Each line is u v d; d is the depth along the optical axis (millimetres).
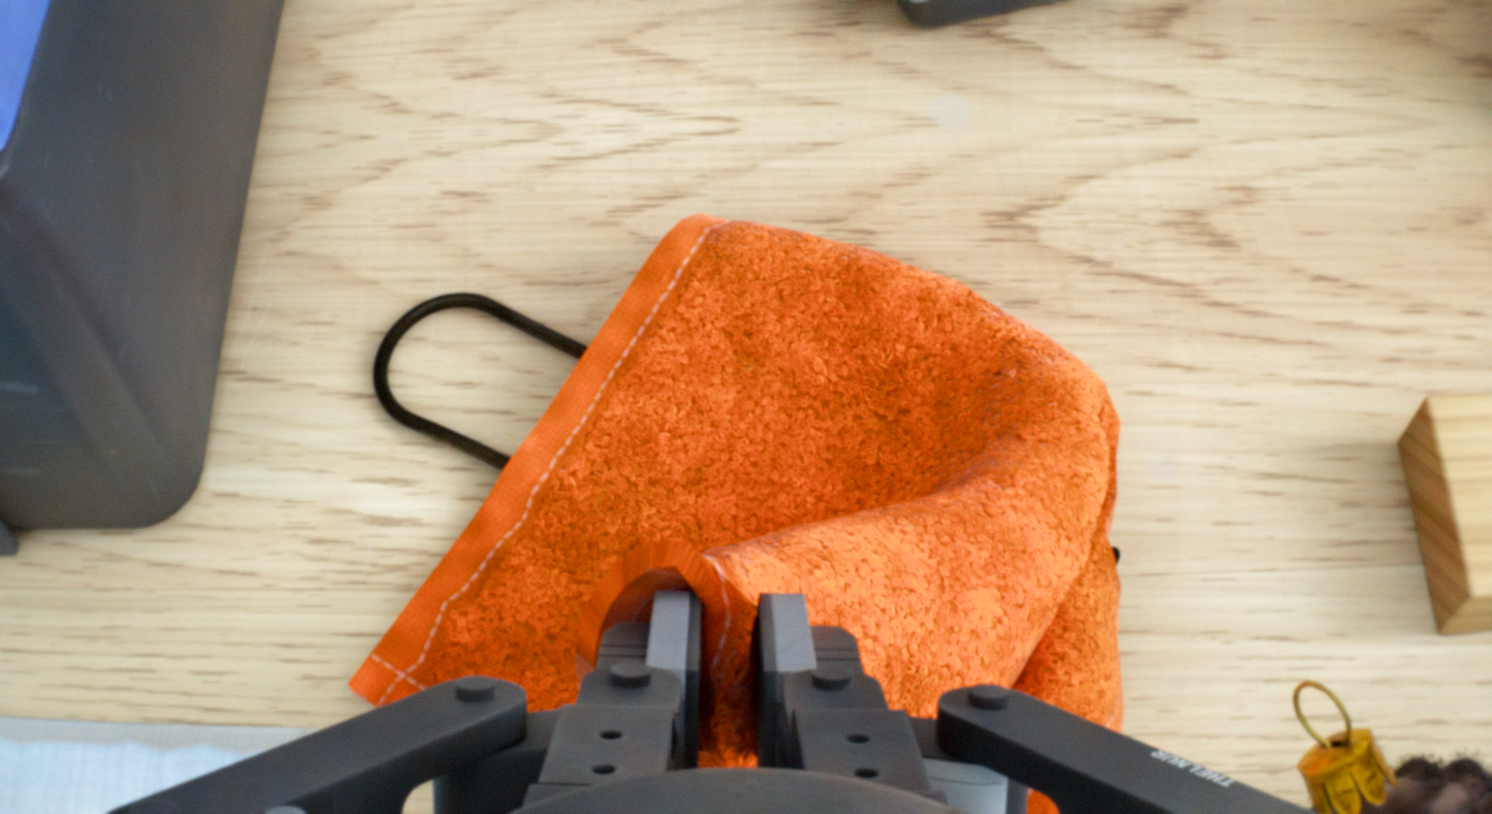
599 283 374
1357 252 373
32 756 321
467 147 394
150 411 315
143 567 342
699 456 339
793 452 336
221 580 341
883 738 172
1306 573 335
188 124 334
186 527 347
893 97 398
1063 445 309
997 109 395
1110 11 410
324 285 376
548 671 325
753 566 243
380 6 417
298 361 366
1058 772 179
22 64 244
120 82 290
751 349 344
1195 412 354
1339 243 374
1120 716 308
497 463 348
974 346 333
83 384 291
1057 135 391
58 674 331
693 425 341
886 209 382
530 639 328
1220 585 334
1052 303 368
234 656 332
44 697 328
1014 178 385
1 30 237
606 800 109
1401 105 394
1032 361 325
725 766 237
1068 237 377
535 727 200
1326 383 356
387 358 363
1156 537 340
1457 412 329
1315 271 371
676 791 109
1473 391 354
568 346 361
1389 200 380
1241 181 383
